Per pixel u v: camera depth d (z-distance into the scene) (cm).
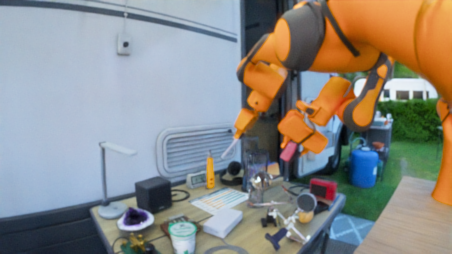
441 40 8.9
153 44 85.7
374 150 325.4
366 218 165.3
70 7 60.3
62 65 61.8
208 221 58.4
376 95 53.4
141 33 81.4
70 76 64.2
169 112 94.1
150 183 68.2
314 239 51.4
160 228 57.9
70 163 66.0
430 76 11.9
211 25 106.9
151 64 86.1
